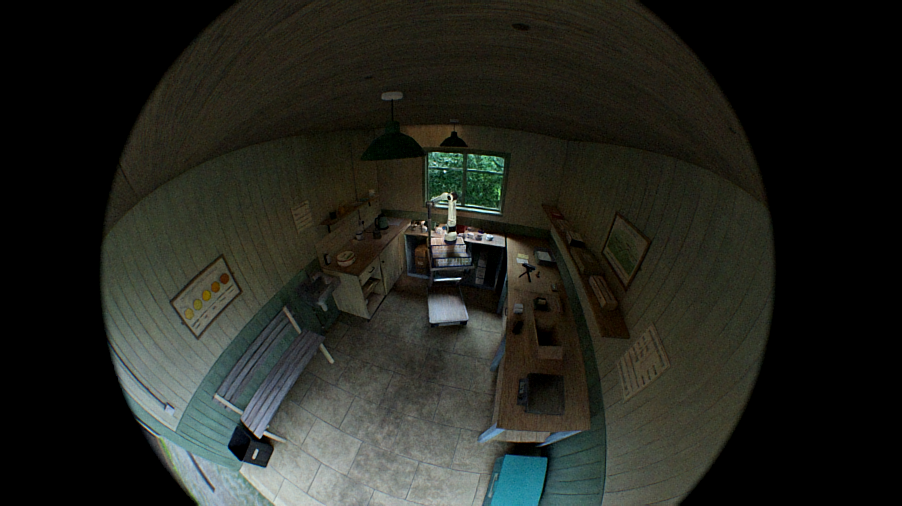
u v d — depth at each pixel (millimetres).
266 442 1116
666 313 573
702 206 328
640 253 851
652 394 489
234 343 1157
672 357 451
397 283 3448
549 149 2267
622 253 1055
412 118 1661
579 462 748
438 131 2540
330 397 1800
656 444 283
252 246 1338
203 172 685
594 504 337
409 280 3519
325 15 86
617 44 75
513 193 2797
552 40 151
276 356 1675
